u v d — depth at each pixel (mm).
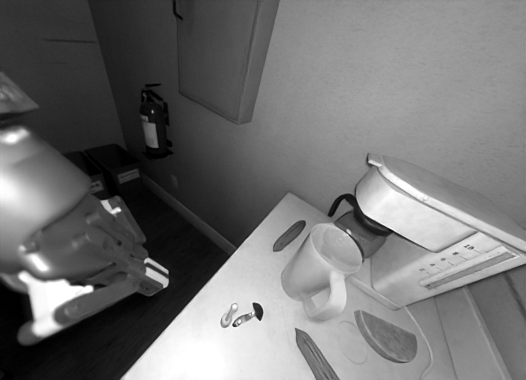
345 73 502
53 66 983
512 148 401
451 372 382
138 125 1270
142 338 904
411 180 328
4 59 850
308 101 588
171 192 1476
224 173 991
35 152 92
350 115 541
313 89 564
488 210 321
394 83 457
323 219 662
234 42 540
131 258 153
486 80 378
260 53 560
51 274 95
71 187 103
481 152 429
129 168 1306
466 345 393
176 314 1017
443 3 364
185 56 662
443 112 433
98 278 136
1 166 79
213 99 682
